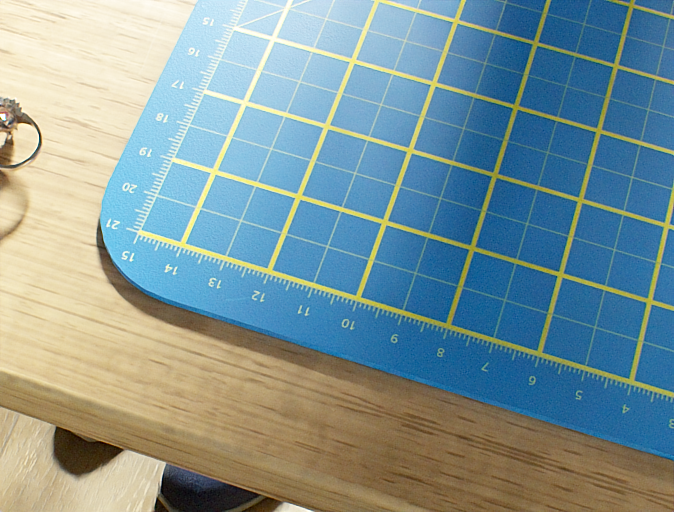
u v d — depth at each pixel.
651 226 0.368
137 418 0.339
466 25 0.402
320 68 0.392
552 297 0.356
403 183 0.373
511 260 0.361
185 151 0.376
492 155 0.378
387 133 0.381
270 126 0.381
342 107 0.385
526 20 0.403
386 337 0.349
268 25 0.400
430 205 0.369
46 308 0.354
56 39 0.399
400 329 0.350
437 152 0.378
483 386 0.342
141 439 0.347
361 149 0.378
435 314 0.352
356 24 0.401
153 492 1.104
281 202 0.368
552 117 0.385
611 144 0.381
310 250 0.361
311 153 0.377
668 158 0.380
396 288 0.356
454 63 0.394
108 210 0.366
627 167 0.378
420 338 0.349
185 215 0.366
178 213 0.366
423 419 0.341
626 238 0.366
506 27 0.402
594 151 0.380
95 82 0.391
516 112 0.386
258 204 0.368
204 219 0.365
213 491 1.051
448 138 0.381
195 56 0.393
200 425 0.338
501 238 0.365
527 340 0.349
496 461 0.335
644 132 0.384
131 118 0.385
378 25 0.401
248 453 0.335
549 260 0.362
